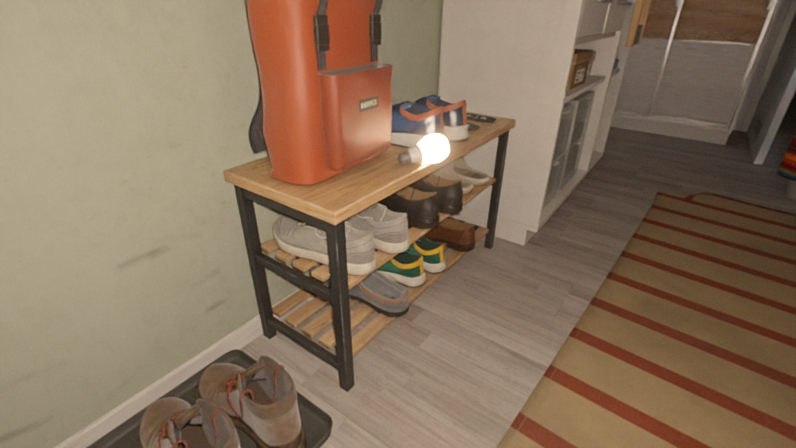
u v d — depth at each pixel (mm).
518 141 1311
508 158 1354
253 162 868
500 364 970
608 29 1407
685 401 875
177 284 822
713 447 781
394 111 958
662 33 2566
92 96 613
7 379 625
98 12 588
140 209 720
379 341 1033
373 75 739
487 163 1408
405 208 1004
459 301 1177
